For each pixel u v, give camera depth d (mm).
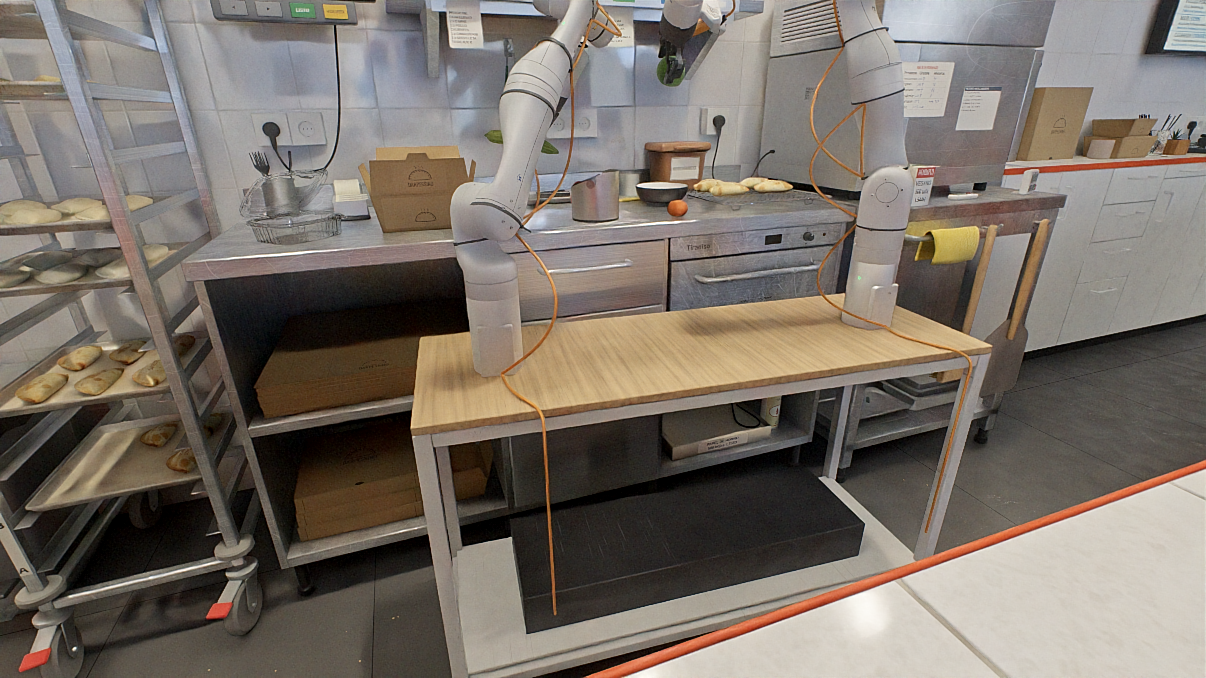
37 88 924
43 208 1180
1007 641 217
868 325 1159
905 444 2021
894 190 1056
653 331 1171
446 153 1388
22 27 983
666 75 1220
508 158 870
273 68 1449
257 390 1201
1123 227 2467
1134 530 273
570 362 1029
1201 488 303
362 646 1276
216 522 1281
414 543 1583
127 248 1003
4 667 1238
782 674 206
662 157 1746
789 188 1636
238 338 1220
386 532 1413
